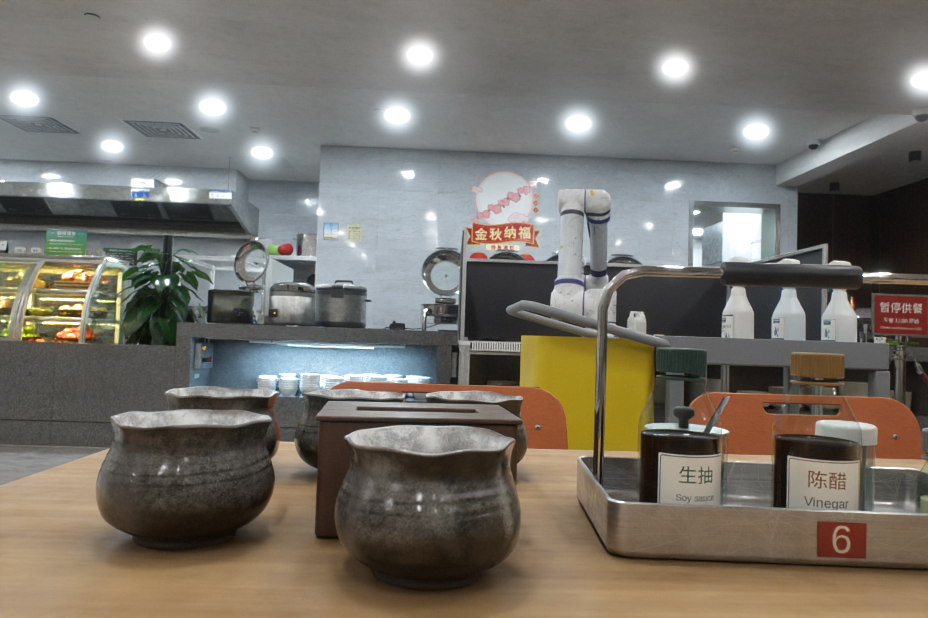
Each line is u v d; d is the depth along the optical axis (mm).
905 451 1054
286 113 6063
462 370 3599
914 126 5167
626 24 3733
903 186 7943
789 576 420
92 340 5517
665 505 442
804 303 3879
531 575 407
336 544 453
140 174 8190
